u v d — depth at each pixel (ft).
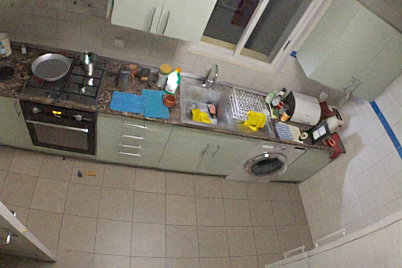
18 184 6.260
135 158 7.407
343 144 8.242
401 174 5.866
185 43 6.460
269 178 9.331
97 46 6.233
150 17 4.666
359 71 6.124
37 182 6.552
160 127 6.305
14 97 4.842
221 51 7.078
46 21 5.393
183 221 7.589
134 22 4.715
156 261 6.515
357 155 7.558
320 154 8.133
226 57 7.104
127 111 5.724
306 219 9.278
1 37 5.170
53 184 6.730
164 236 7.071
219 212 8.227
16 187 6.183
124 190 7.524
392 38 5.212
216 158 7.726
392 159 6.242
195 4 4.525
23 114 5.260
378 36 5.182
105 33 5.952
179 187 8.301
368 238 4.225
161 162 7.689
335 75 6.224
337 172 8.294
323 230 8.329
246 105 7.515
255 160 7.867
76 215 6.472
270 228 8.486
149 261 6.446
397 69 6.075
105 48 6.320
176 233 7.261
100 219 6.680
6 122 5.611
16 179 6.317
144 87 6.440
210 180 8.913
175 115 6.216
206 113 7.410
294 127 7.717
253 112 7.228
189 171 8.723
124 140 6.637
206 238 7.484
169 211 7.637
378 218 6.295
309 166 8.786
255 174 8.637
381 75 6.262
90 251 6.017
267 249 7.914
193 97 7.492
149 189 7.863
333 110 8.309
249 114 6.864
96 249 6.115
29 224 5.755
